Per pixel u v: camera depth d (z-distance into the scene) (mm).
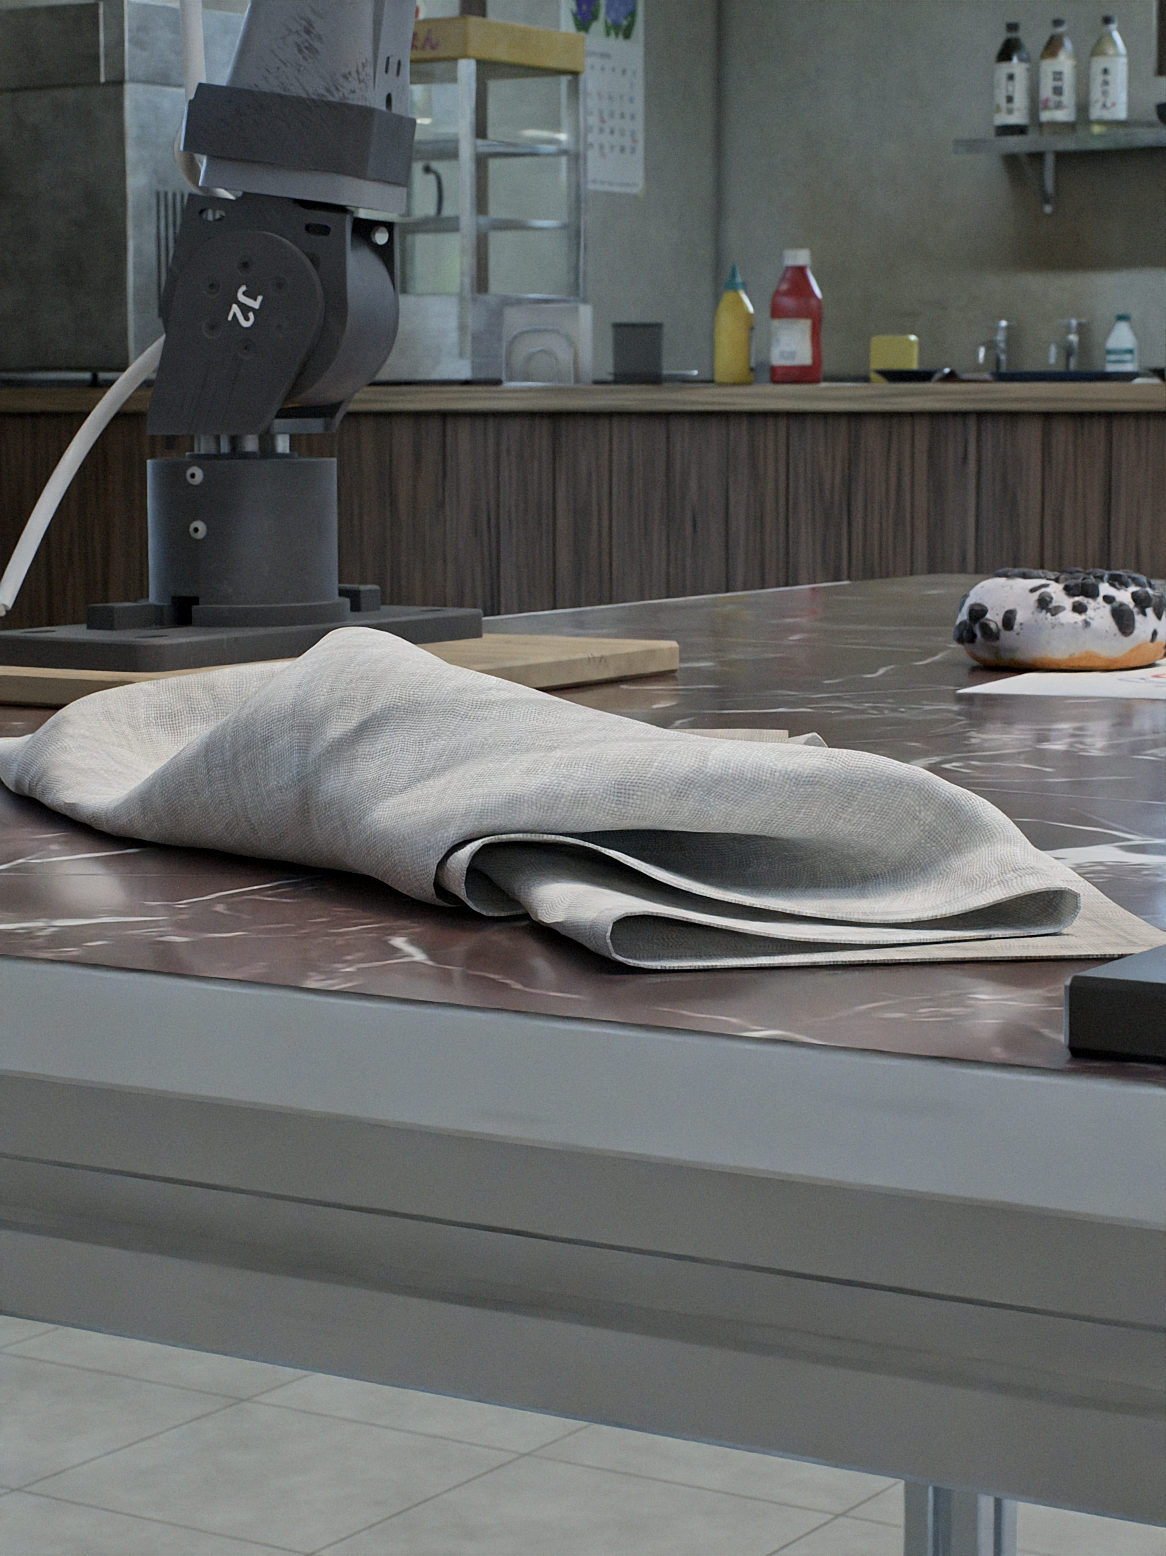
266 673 859
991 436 5072
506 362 5573
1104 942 612
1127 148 7954
